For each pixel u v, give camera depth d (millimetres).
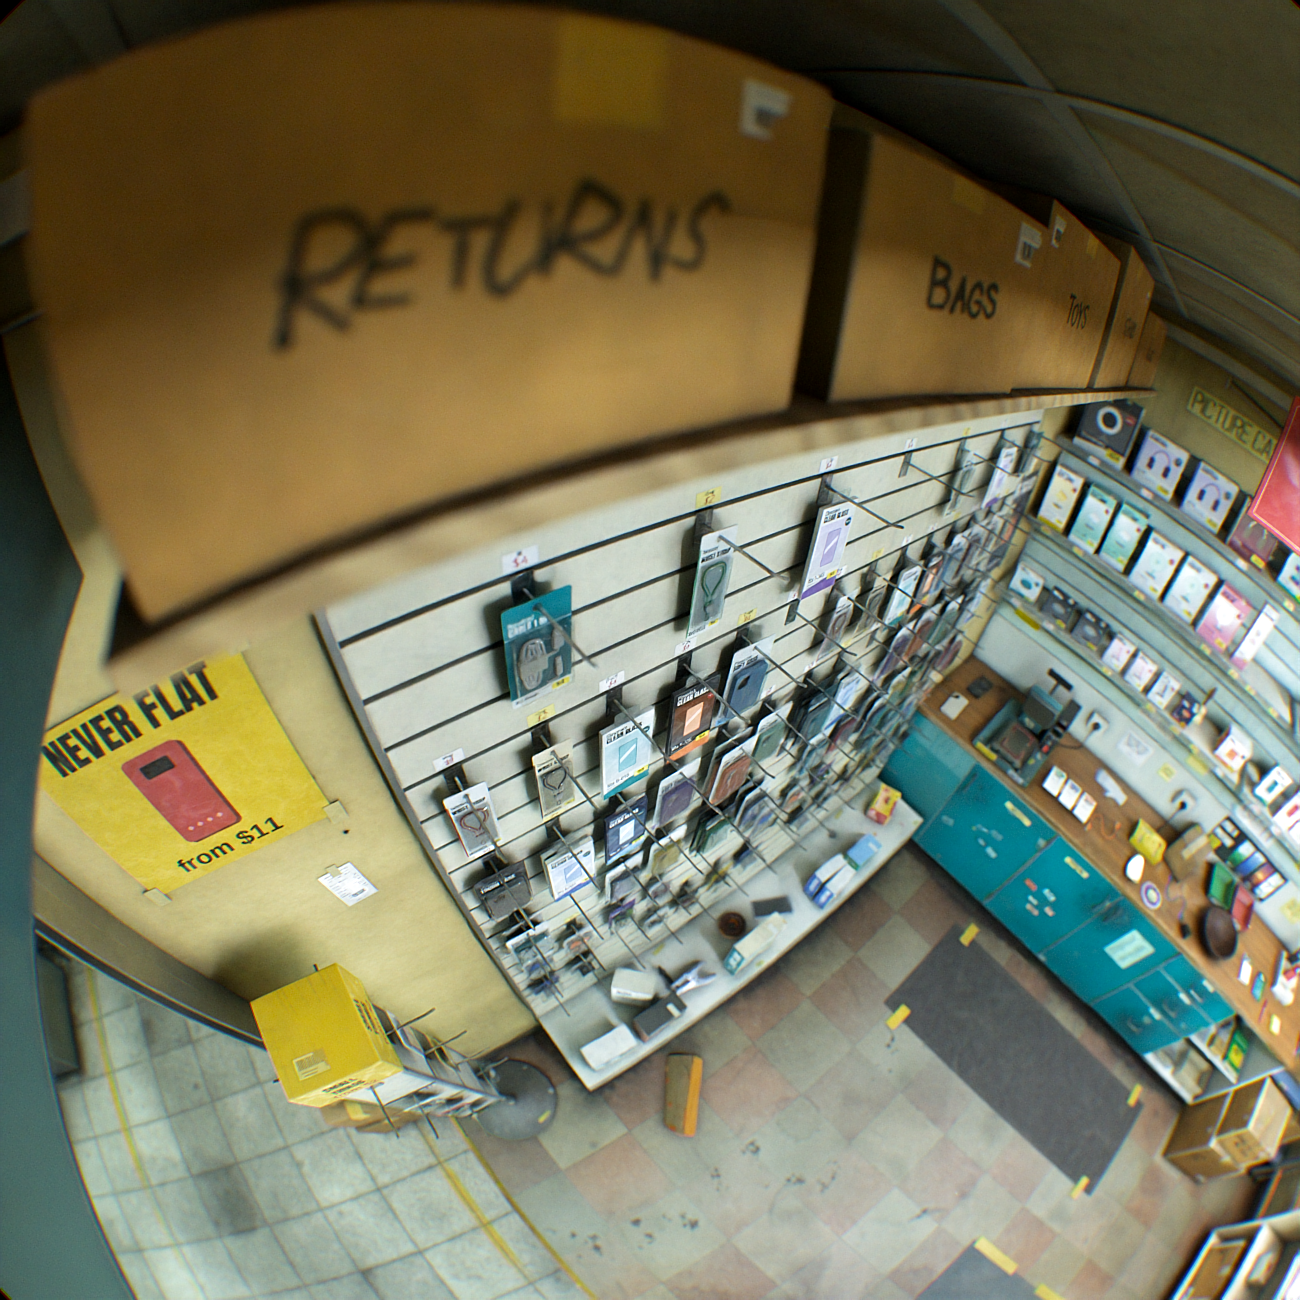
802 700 1224
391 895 815
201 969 610
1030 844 1947
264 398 137
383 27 76
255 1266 833
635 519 649
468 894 919
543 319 184
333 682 538
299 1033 531
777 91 161
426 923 931
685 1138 1614
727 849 1690
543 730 774
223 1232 898
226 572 159
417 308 152
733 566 824
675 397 247
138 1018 1484
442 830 767
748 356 258
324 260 122
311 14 60
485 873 910
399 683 573
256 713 486
